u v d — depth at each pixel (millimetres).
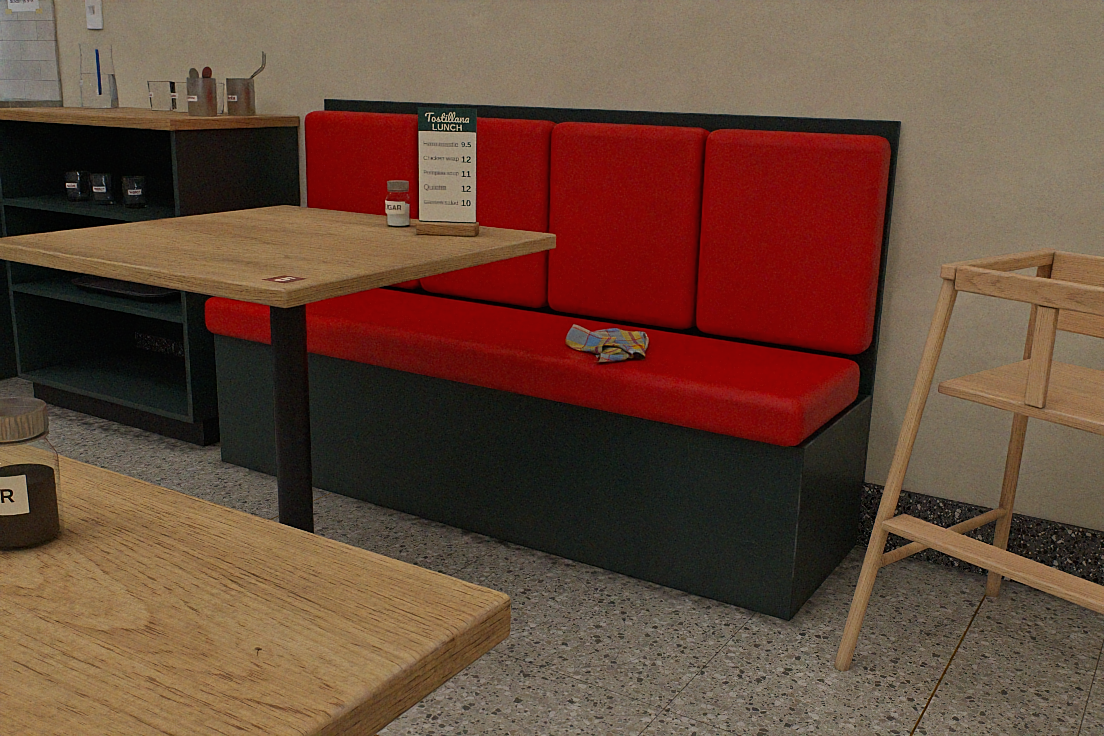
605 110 2616
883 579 2338
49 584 614
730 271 2423
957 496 2380
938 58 2217
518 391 2335
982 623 2156
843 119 2323
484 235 1999
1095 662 2019
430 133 1958
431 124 1954
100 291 3211
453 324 2552
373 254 1761
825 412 2134
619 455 2274
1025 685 1936
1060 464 2254
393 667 537
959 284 1775
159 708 498
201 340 2987
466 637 581
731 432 2086
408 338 2466
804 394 2056
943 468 2384
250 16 3182
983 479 2343
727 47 2445
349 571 639
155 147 3491
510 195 2689
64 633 562
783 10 2362
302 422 1998
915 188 2293
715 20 2447
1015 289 1701
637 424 2235
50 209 3148
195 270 1586
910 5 2224
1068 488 2255
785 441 2031
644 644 2047
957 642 2080
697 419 2114
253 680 522
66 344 3520
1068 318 1957
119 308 3075
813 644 2061
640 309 2563
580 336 2344
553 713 1818
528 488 2418
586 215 2587
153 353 3672
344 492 2727
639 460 2250
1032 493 2295
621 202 2531
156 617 580
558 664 1971
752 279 2400
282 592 611
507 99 2777
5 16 3763
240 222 2099
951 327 2313
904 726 1804
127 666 532
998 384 1835
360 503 2688
